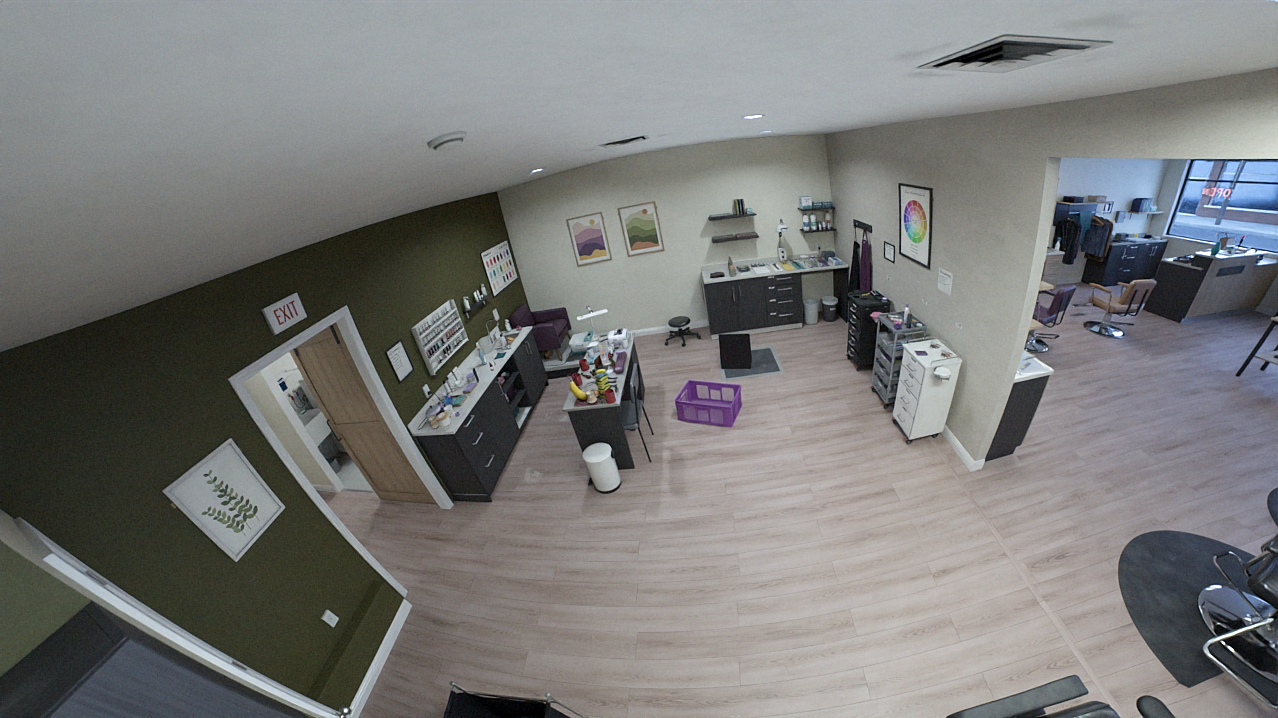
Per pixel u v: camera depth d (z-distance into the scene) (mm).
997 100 1206
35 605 235
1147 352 2620
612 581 2445
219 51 201
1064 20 378
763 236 5204
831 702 1375
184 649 472
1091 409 2329
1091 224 3957
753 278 4964
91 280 492
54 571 295
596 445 3253
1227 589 864
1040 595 1373
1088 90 830
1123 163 3469
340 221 1734
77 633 249
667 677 1736
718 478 3169
